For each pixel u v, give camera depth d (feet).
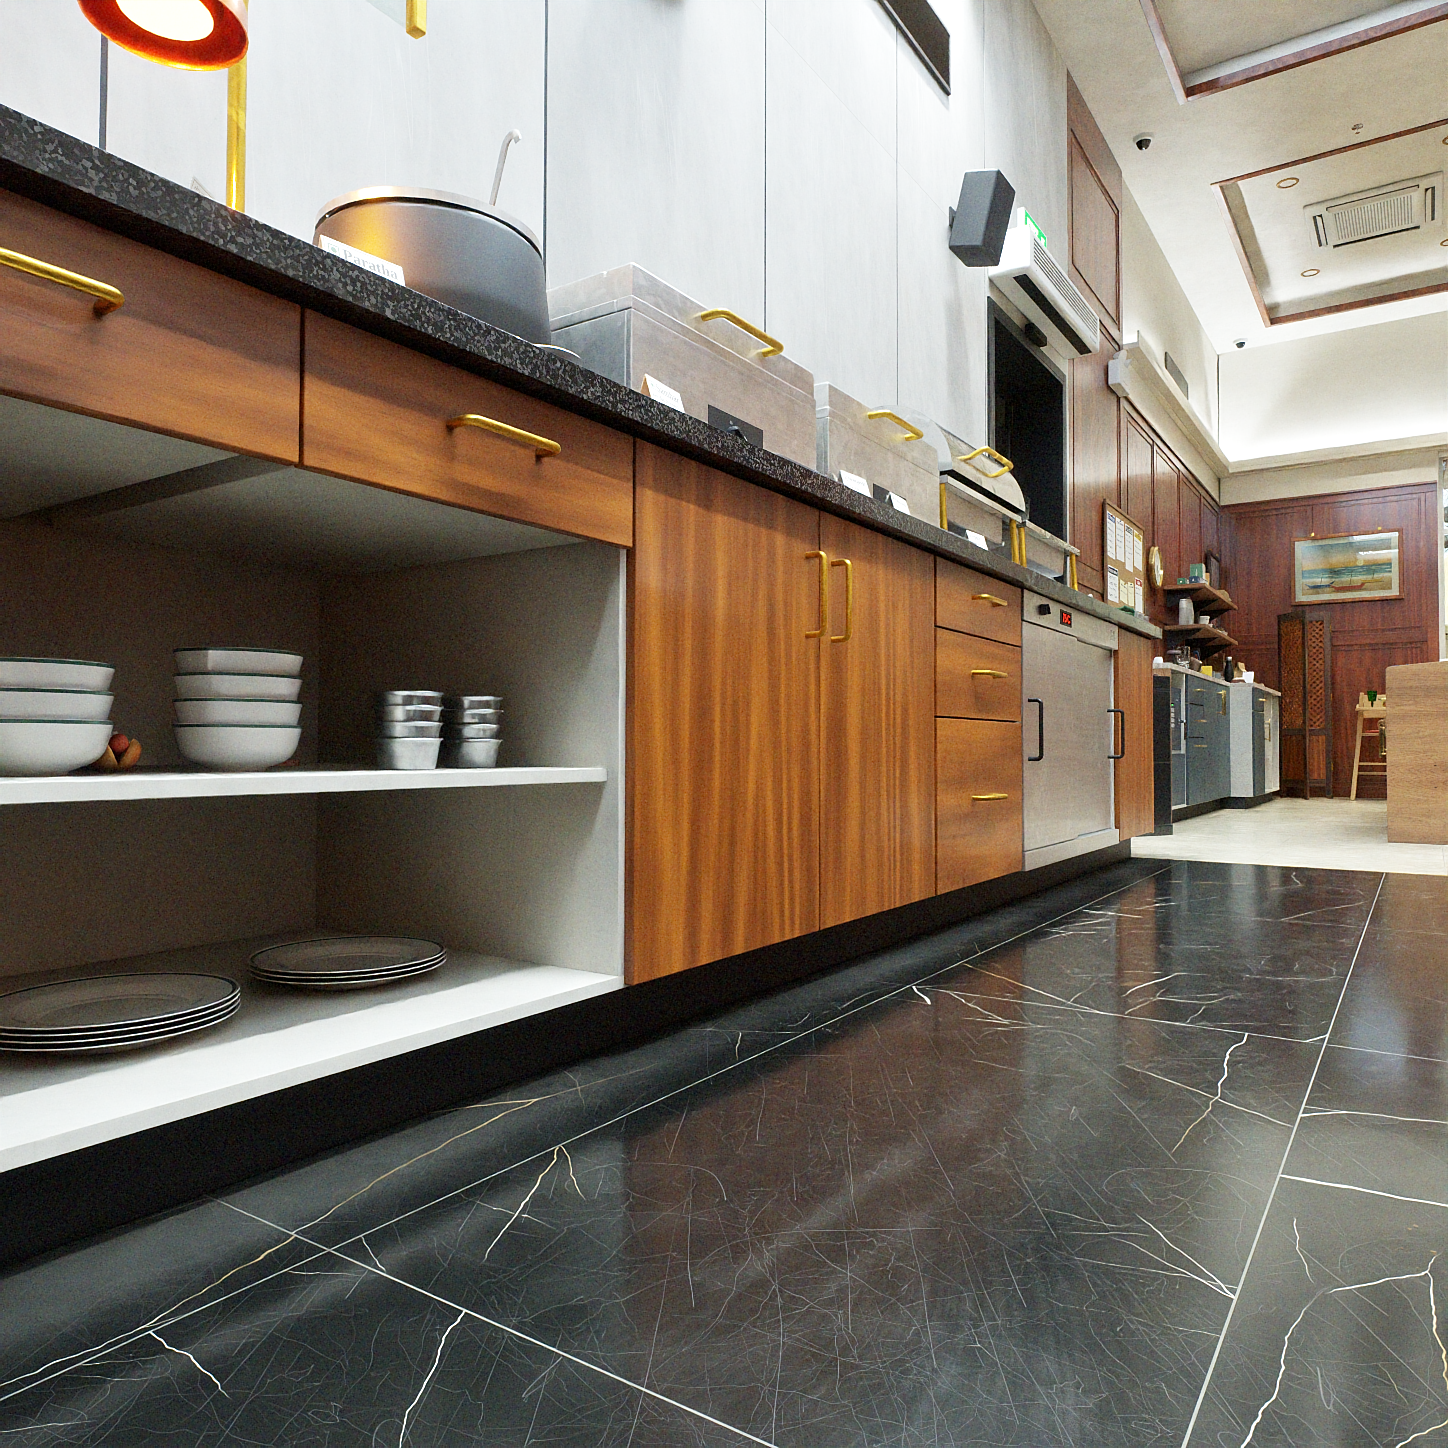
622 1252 2.904
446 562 5.329
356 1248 2.922
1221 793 23.165
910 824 7.127
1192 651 25.789
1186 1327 2.535
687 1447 2.096
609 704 4.698
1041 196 17.562
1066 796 10.227
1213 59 19.505
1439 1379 2.329
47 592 4.754
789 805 5.781
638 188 8.510
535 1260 2.857
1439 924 8.386
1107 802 11.812
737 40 9.774
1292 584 31.234
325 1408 2.216
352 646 5.744
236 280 3.121
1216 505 31.959
